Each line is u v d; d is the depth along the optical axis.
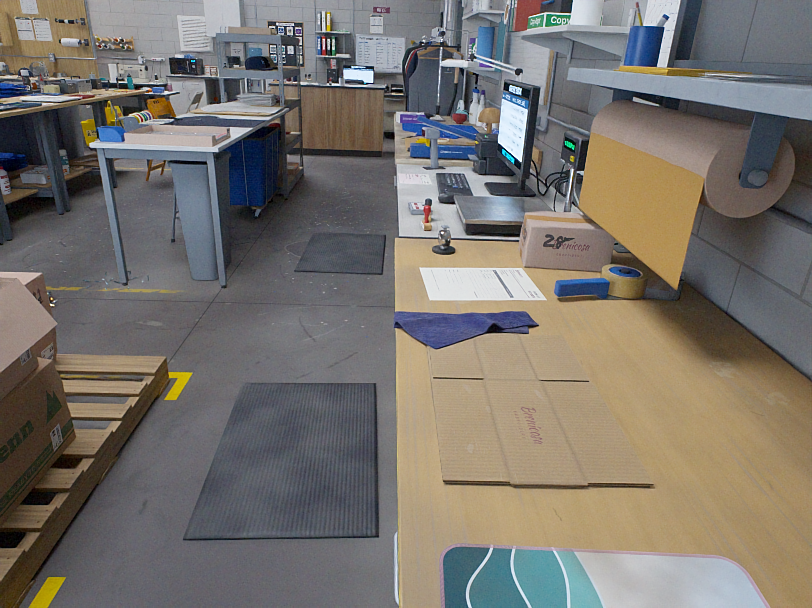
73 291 3.482
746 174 0.945
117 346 2.881
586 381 0.999
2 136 5.776
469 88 5.813
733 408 0.949
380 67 10.102
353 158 8.095
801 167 1.103
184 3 9.644
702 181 0.970
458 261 1.566
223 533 1.796
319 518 1.869
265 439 2.233
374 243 4.548
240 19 9.490
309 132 8.095
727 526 0.706
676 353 1.120
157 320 3.166
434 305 1.287
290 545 1.775
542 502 0.731
